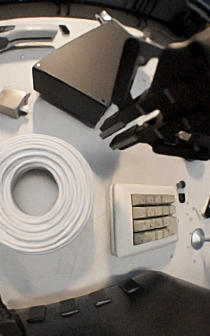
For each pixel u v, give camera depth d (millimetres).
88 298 171
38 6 1361
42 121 276
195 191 334
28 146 198
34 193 239
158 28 1829
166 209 242
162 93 101
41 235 175
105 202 268
